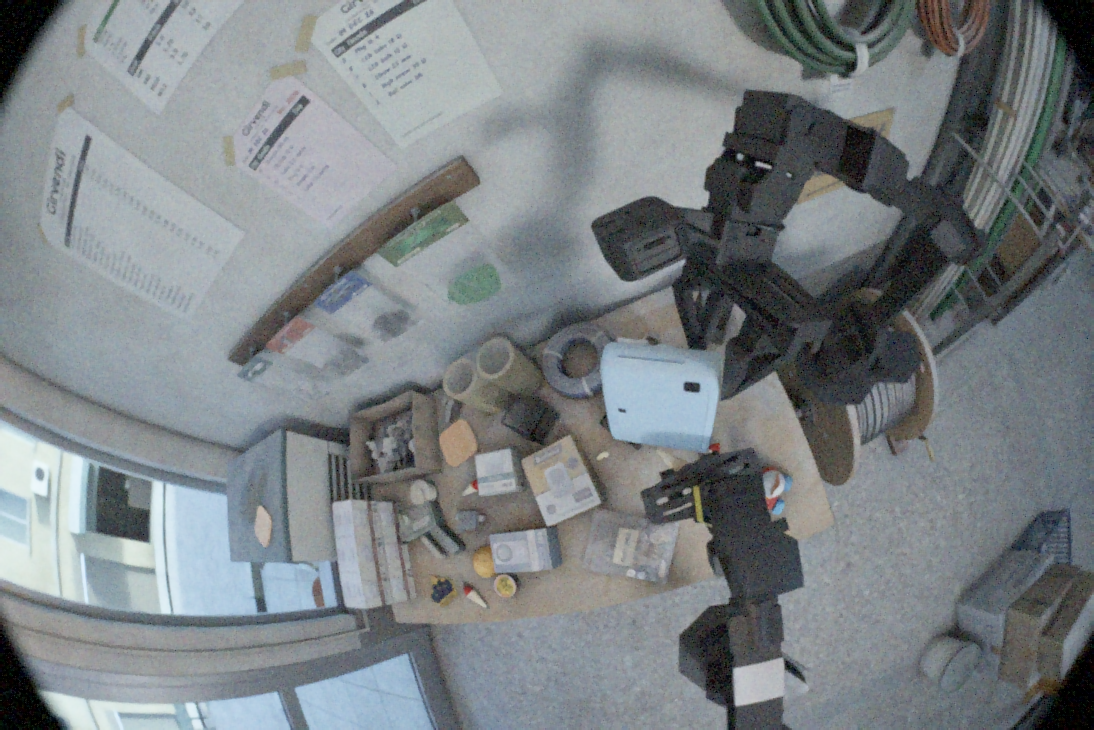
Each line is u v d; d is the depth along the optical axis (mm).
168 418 666
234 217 342
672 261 181
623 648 1126
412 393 848
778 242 742
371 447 898
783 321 164
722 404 645
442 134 371
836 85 286
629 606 1194
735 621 206
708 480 312
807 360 590
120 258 257
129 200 207
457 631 1399
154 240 283
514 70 318
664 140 449
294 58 211
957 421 824
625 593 584
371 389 880
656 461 659
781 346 176
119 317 332
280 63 208
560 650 1209
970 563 562
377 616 1224
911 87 299
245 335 536
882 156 122
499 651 1293
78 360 310
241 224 357
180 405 641
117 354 388
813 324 162
